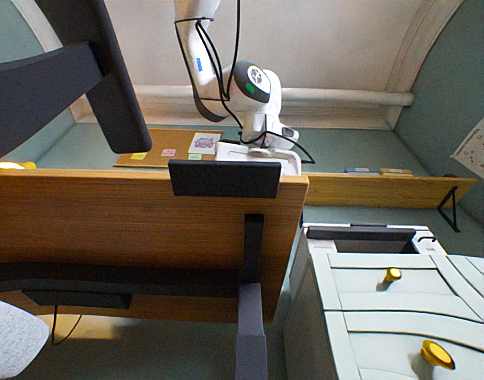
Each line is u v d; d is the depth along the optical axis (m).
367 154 1.886
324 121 2.218
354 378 0.426
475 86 1.446
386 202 1.445
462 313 0.517
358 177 1.331
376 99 1.921
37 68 0.194
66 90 0.223
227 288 0.642
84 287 0.665
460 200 1.479
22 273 0.653
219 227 0.565
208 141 1.969
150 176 0.480
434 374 0.449
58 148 1.894
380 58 1.909
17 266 0.669
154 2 1.710
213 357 0.889
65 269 0.663
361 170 1.424
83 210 0.538
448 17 1.662
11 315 0.225
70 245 0.625
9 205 0.534
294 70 1.992
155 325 0.967
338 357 0.448
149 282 0.643
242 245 0.607
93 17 0.247
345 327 0.487
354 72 1.987
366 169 1.431
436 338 0.485
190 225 0.562
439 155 1.640
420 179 1.328
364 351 0.461
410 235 0.759
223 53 1.924
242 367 0.510
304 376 0.625
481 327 0.504
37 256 0.665
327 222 1.376
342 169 1.741
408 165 1.791
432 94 1.712
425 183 1.345
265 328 0.968
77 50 0.239
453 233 1.328
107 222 0.562
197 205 0.520
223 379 0.839
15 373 0.242
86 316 0.983
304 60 1.942
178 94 1.936
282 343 0.928
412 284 0.563
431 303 0.525
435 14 1.712
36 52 1.762
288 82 2.053
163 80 2.067
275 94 0.601
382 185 1.363
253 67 0.537
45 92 0.199
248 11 1.739
